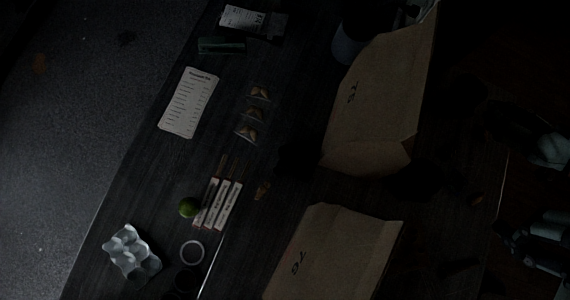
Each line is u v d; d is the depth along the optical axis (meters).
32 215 1.552
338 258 0.377
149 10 1.899
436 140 0.677
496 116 0.569
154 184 0.816
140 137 0.843
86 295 0.734
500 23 0.558
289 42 0.949
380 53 0.470
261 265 0.587
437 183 0.576
